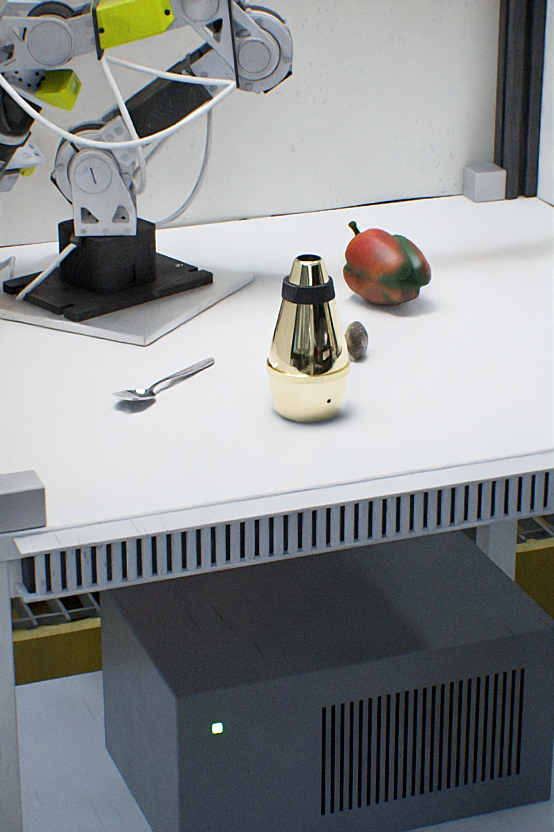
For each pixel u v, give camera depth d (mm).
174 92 2096
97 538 1692
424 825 2233
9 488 1686
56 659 2841
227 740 2106
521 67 2454
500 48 2471
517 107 2471
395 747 2182
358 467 1810
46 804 2275
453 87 2482
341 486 1782
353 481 1788
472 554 2351
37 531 1701
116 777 2324
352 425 1893
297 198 2462
